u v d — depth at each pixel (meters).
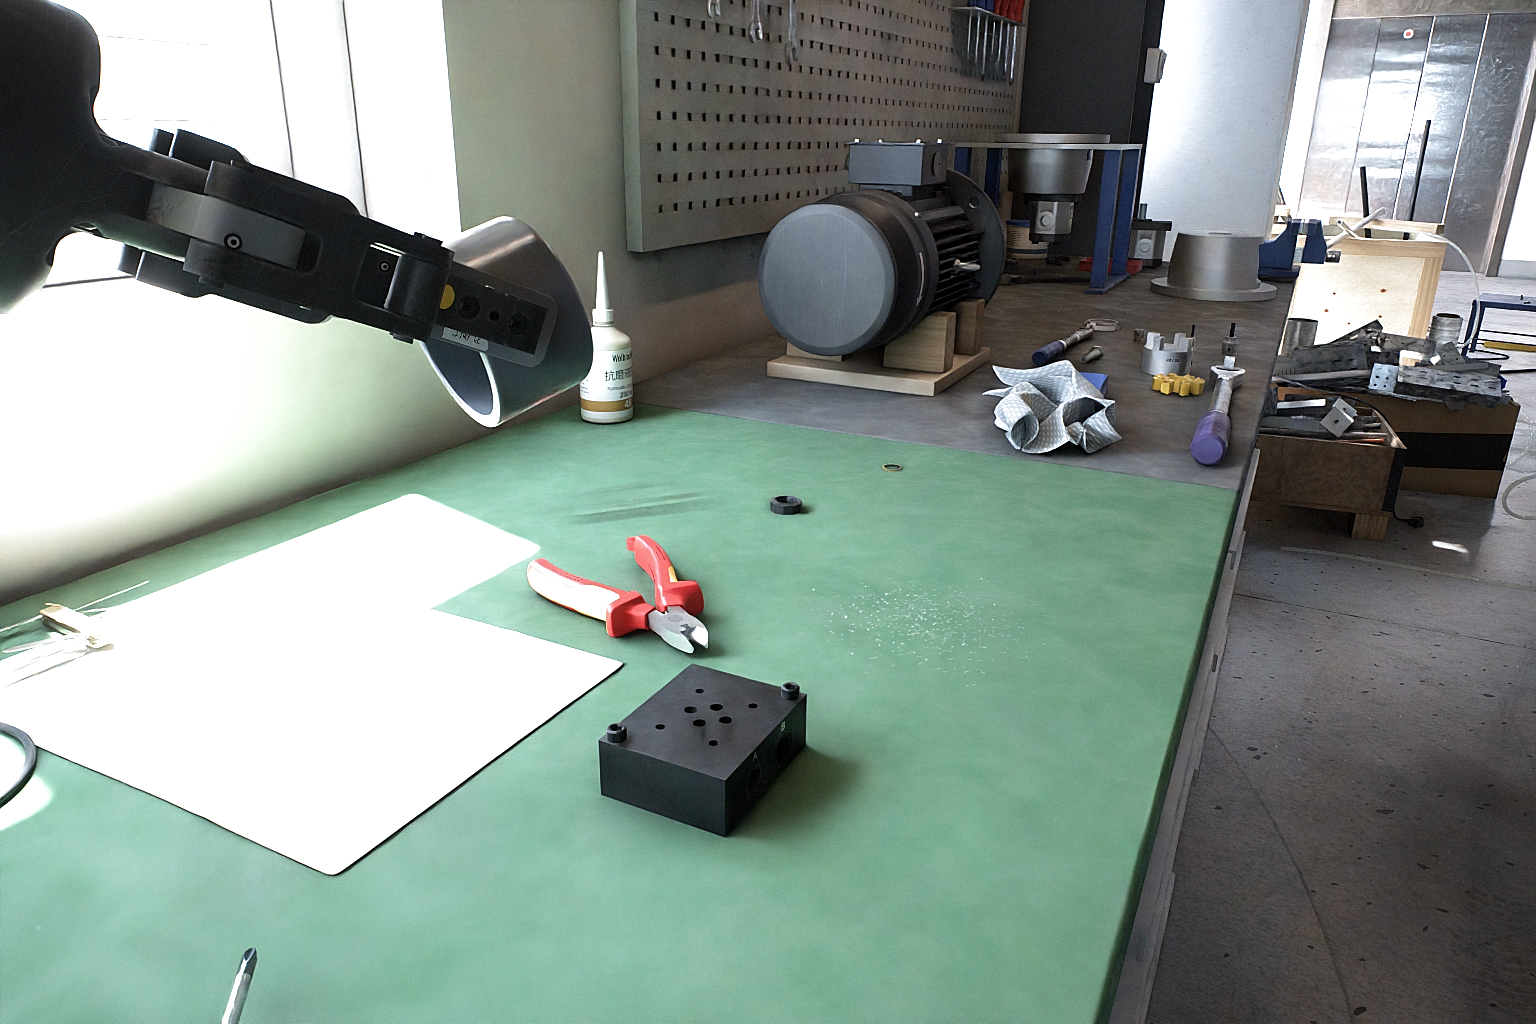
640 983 0.410
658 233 1.364
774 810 0.516
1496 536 3.253
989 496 0.966
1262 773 2.028
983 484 0.999
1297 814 1.906
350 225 0.240
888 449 1.107
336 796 0.521
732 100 1.475
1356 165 9.846
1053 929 0.440
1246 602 2.772
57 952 0.422
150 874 0.467
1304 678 2.386
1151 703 0.616
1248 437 1.165
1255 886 1.721
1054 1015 0.397
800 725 0.559
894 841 0.494
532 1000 0.401
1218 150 3.726
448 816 0.508
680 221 1.406
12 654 0.659
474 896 0.456
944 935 0.436
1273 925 1.637
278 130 1.070
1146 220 2.633
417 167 1.060
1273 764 2.057
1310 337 4.136
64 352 0.753
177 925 0.437
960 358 1.462
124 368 0.793
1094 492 0.980
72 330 0.755
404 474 1.010
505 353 0.304
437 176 1.075
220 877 0.465
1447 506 3.514
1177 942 1.600
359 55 1.075
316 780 0.533
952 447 1.117
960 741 0.576
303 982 0.409
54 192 0.225
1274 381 3.752
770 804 0.520
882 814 0.513
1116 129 2.813
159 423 0.825
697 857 0.482
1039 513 0.924
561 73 1.181
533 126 1.154
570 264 1.251
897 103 2.029
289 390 0.928
